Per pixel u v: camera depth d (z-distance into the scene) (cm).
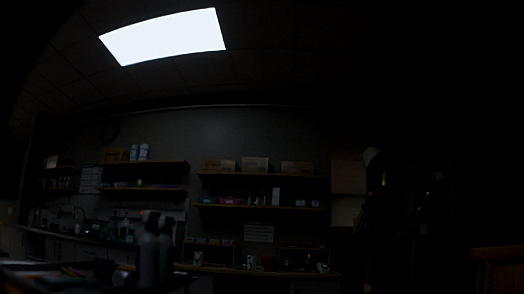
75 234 213.4
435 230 245.6
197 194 272.8
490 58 142.6
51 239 209.8
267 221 267.0
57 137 291.3
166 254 81.2
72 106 267.5
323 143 278.4
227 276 257.8
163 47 191.9
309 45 198.3
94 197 274.4
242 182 273.7
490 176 207.8
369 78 237.0
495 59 140.4
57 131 293.0
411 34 157.5
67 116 292.5
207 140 281.3
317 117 283.0
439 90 224.4
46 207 274.5
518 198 205.4
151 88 263.3
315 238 264.3
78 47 157.7
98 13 124.9
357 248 372.2
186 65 227.2
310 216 267.6
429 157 260.3
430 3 115.2
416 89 237.9
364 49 192.8
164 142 282.4
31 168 255.2
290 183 272.7
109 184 259.0
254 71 243.5
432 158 253.5
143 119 288.0
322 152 277.0
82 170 281.0
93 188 275.7
